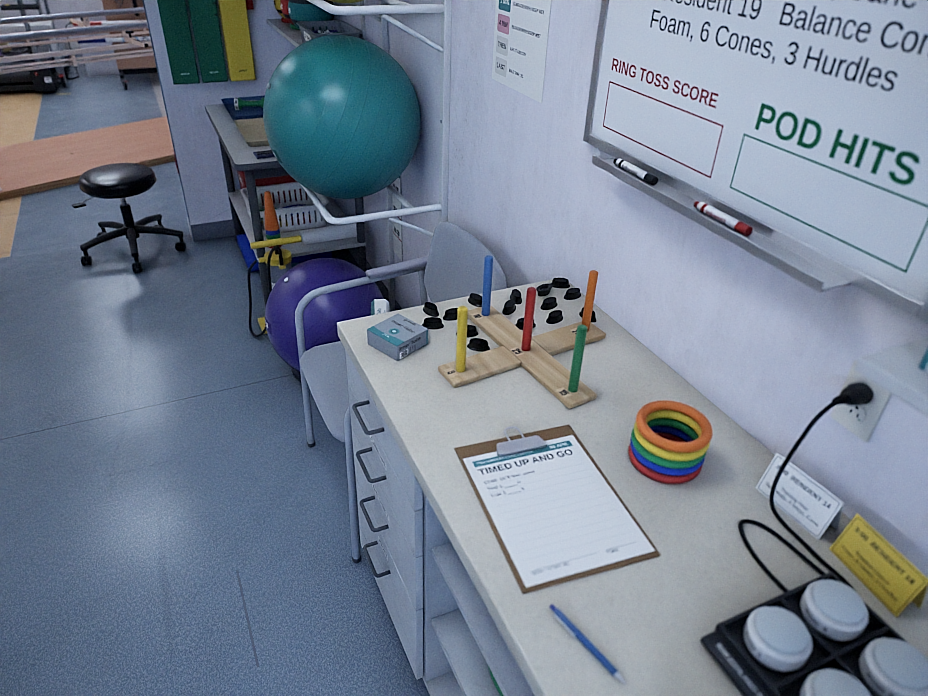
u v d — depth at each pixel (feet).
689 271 4.414
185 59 10.976
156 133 17.777
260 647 6.089
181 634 6.169
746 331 4.071
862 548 3.328
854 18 3.034
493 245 7.017
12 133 17.908
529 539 3.452
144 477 7.772
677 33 4.021
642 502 3.709
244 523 7.261
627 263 5.002
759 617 2.910
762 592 3.250
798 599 3.150
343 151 7.220
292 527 7.237
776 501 3.721
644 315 4.946
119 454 8.069
